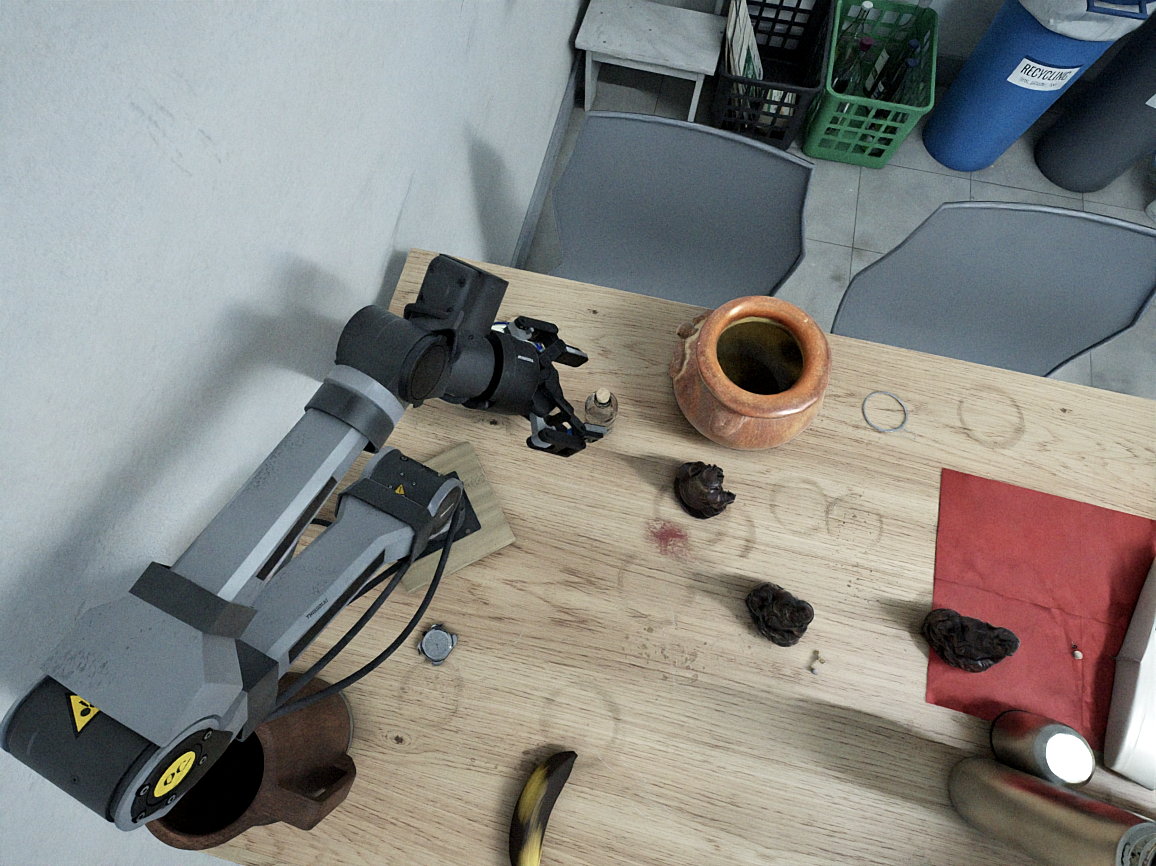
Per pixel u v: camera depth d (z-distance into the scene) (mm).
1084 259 813
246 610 334
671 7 1646
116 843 553
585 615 657
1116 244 780
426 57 820
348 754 614
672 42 1603
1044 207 763
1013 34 1424
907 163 1781
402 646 647
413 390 402
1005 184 1755
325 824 594
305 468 355
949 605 660
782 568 675
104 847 539
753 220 901
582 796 601
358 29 645
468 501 678
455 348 428
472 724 622
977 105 1586
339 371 378
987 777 561
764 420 633
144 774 283
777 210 864
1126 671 622
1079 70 1433
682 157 855
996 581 668
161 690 295
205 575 320
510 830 575
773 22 1804
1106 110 1542
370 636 652
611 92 1873
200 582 318
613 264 1070
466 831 591
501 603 662
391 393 390
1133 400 740
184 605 310
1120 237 771
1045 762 554
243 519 336
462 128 1012
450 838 590
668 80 1889
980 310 940
